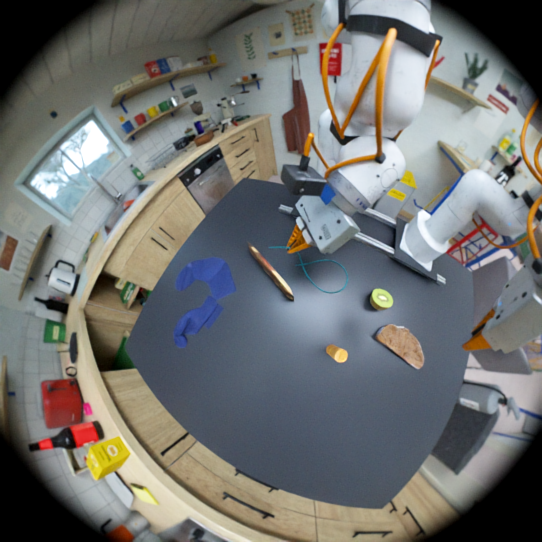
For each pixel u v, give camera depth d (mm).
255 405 242
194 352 317
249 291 366
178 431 297
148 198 633
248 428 214
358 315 293
